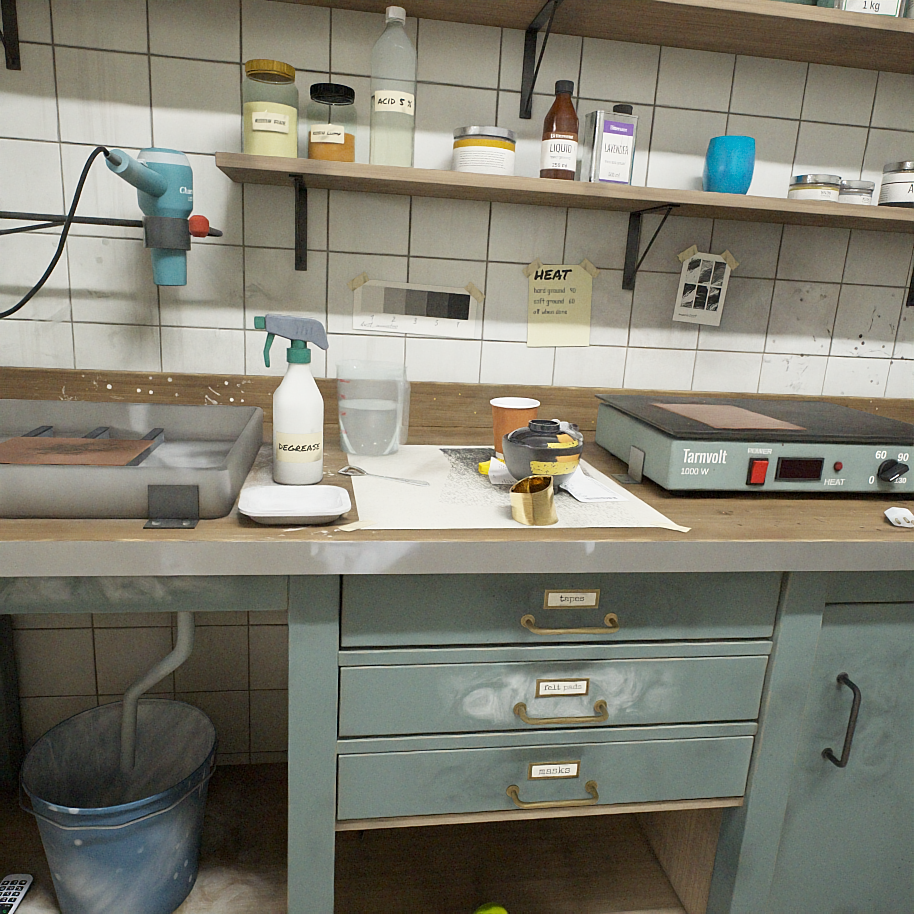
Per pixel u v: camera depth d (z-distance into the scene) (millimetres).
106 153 988
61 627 1467
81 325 1335
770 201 1265
